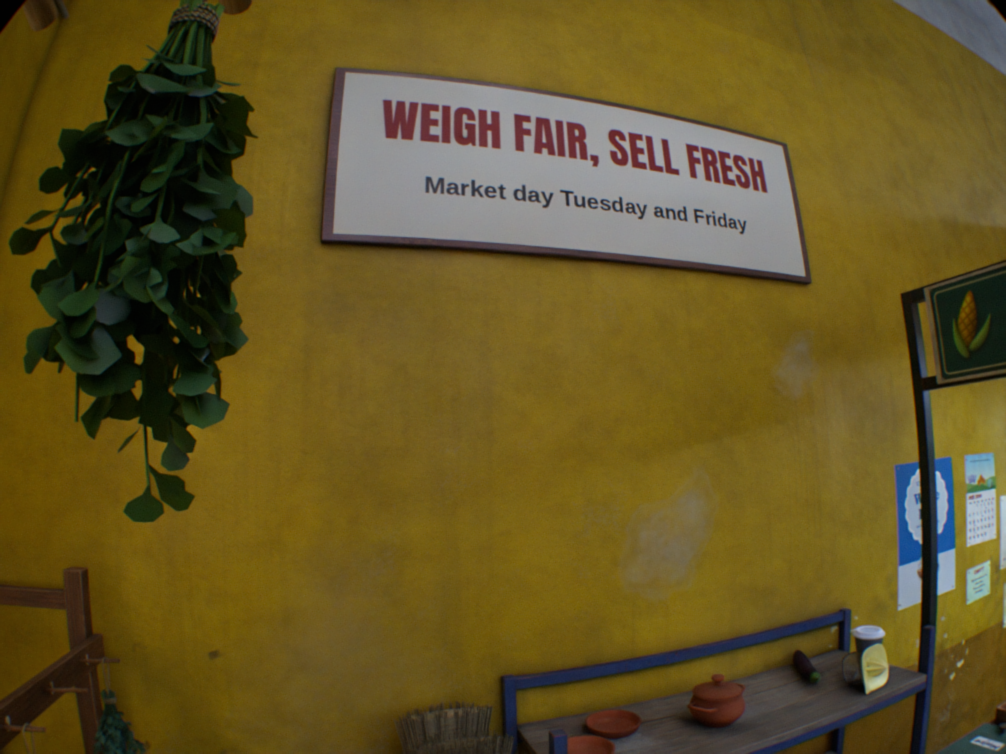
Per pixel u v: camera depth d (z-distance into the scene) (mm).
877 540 1815
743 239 1772
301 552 1320
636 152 1703
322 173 1454
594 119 1679
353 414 1398
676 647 1549
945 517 1942
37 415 1176
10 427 1150
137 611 1189
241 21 1441
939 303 1491
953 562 1933
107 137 246
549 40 1711
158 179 201
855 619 1747
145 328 235
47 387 1192
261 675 1250
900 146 2176
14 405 1159
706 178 1766
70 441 1195
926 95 2346
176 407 257
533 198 1582
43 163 1238
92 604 1158
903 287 2023
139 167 225
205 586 1245
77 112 1278
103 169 217
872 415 1874
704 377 1686
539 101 1635
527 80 1664
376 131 1483
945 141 2324
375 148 1476
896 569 1829
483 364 1505
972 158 2393
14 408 1159
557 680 1419
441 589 1399
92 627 1053
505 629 1427
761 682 1532
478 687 1388
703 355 1696
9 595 975
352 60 1519
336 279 1430
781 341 1791
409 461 1421
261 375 1349
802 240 1852
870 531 1809
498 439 1490
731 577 1626
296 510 1331
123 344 245
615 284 1644
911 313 1610
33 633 1098
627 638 1513
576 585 1494
